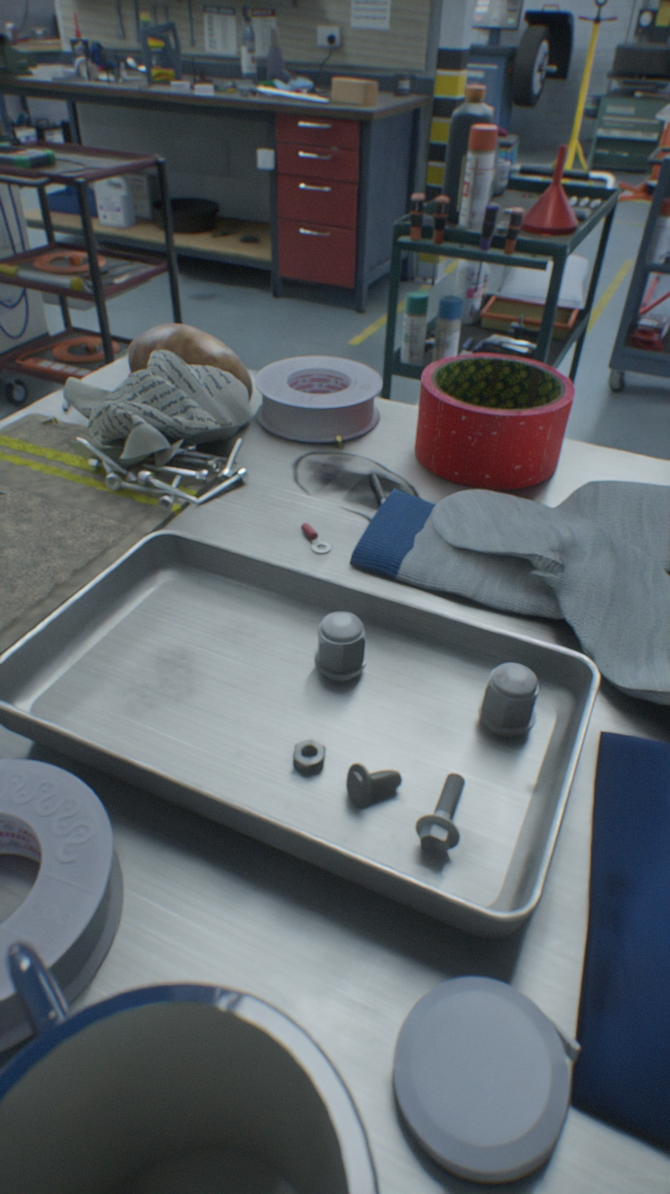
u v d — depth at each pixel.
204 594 0.403
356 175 3.606
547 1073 0.221
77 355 3.018
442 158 4.065
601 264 2.405
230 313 3.952
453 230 1.869
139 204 4.627
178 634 0.378
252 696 0.346
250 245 4.244
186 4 4.186
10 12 6.295
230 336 3.694
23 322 3.163
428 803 0.303
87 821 0.274
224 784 0.307
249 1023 0.164
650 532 0.453
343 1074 0.238
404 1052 0.231
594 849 0.297
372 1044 0.244
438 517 0.459
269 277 4.453
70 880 0.256
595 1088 0.230
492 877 0.278
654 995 0.241
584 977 0.262
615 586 0.397
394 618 0.373
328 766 0.316
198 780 0.309
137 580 0.401
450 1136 0.213
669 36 7.245
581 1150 0.224
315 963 0.264
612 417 3.084
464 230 1.921
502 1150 0.209
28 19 6.459
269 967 0.263
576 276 4.094
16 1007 0.240
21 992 0.174
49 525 0.463
